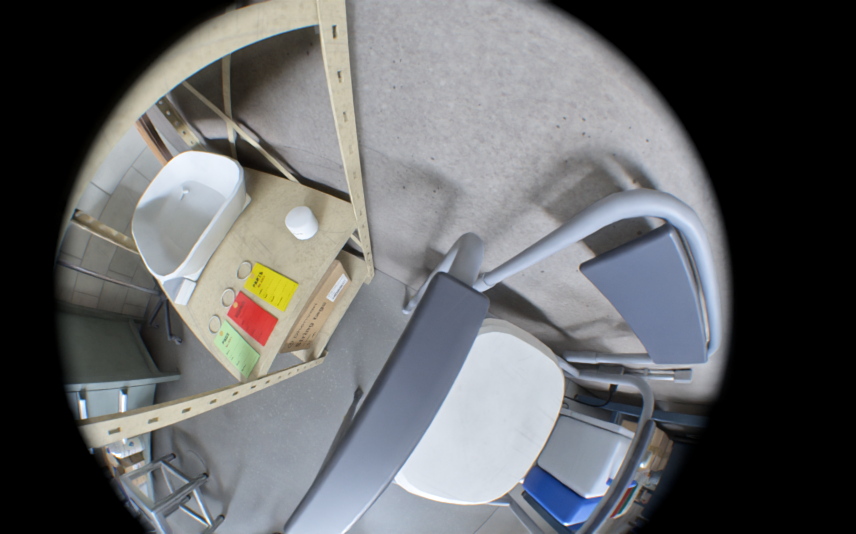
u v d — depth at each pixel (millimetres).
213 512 424
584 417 315
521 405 294
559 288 292
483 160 178
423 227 376
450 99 126
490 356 311
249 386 261
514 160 156
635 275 86
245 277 320
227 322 298
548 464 316
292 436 640
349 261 684
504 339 319
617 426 205
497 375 304
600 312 256
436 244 410
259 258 329
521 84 77
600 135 69
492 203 231
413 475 259
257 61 99
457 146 179
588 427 281
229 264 323
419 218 355
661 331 86
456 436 279
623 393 451
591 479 174
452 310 117
